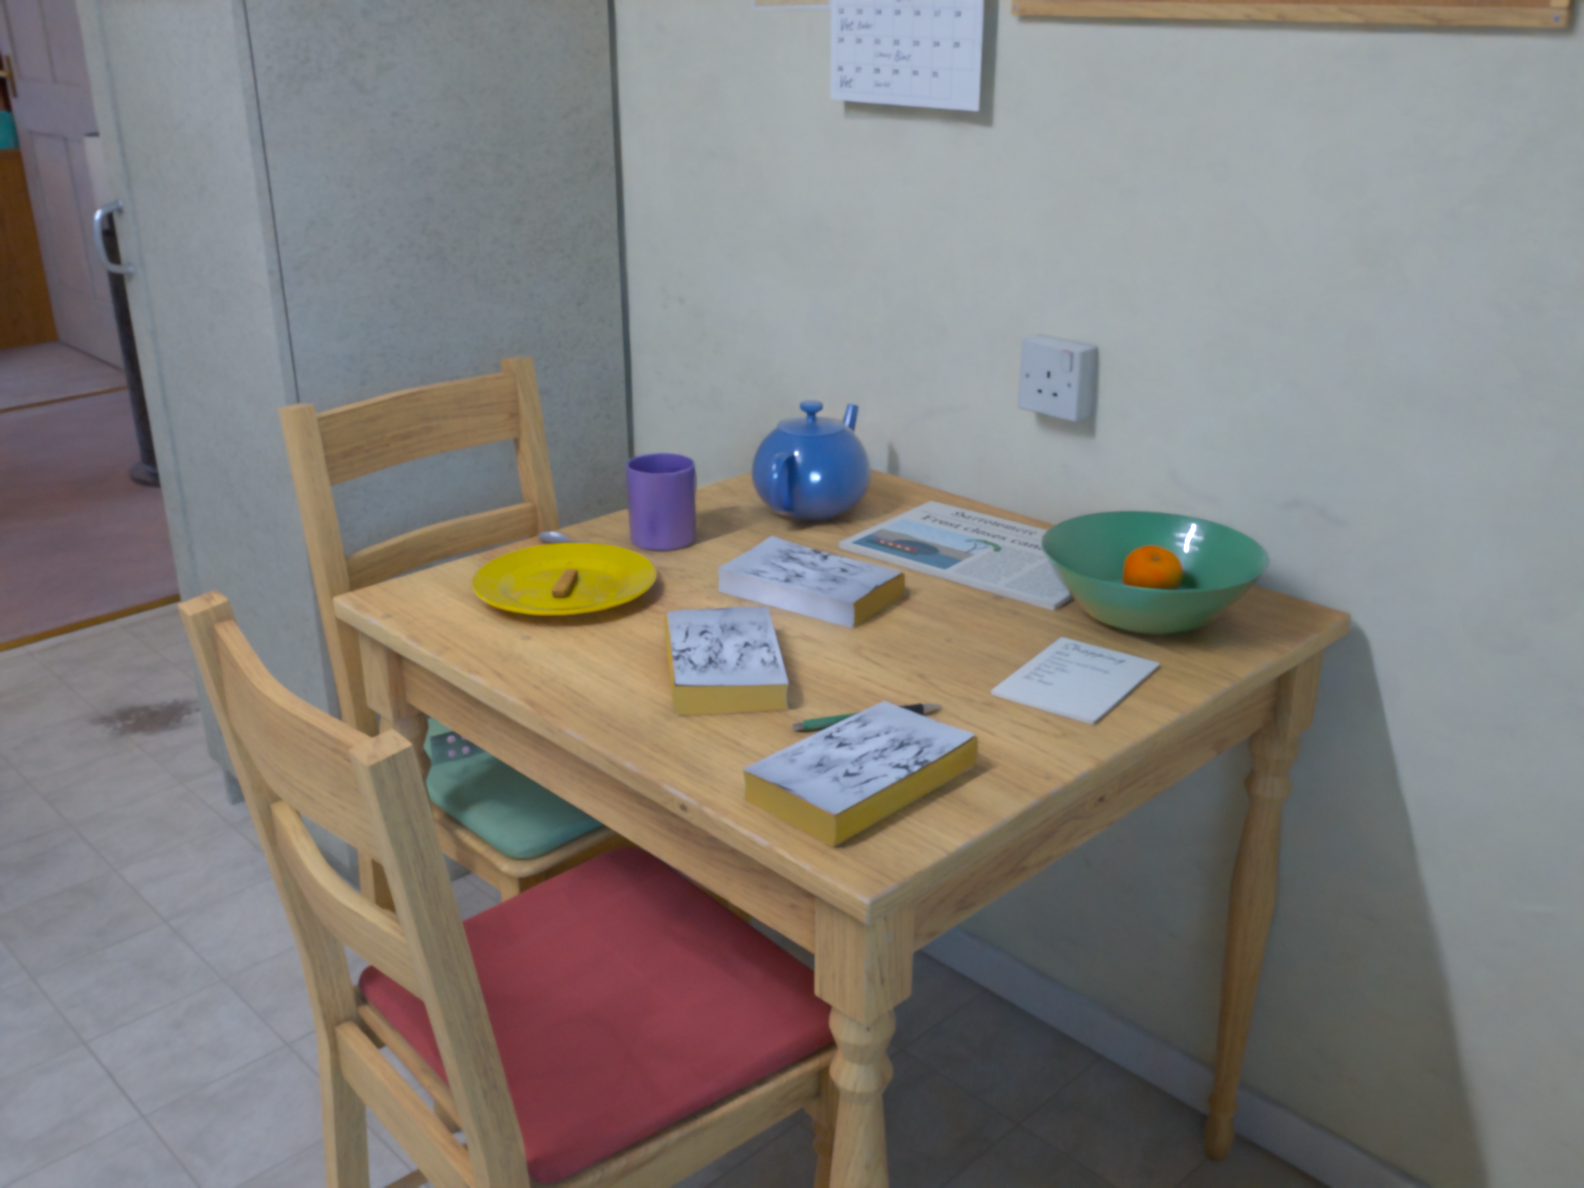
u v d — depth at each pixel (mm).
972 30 1702
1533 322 1376
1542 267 1357
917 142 1839
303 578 2095
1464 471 1460
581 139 2188
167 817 2600
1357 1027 1729
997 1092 1959
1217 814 1790
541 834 1701
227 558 2300
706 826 1212
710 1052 1358
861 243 1953
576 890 1597
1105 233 1681
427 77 1990
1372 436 1519
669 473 1701
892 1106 1935
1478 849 1559
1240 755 1743
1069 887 2001
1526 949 1551
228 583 2326
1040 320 1779
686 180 2167
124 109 2116
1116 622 1499
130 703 3003
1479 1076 1632
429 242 2061
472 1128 1164
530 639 1512
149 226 2166
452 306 2115
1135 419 1720
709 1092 1318
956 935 2171
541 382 2260
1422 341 1455
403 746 1012
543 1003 1423
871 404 2020
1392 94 1411
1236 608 1579
